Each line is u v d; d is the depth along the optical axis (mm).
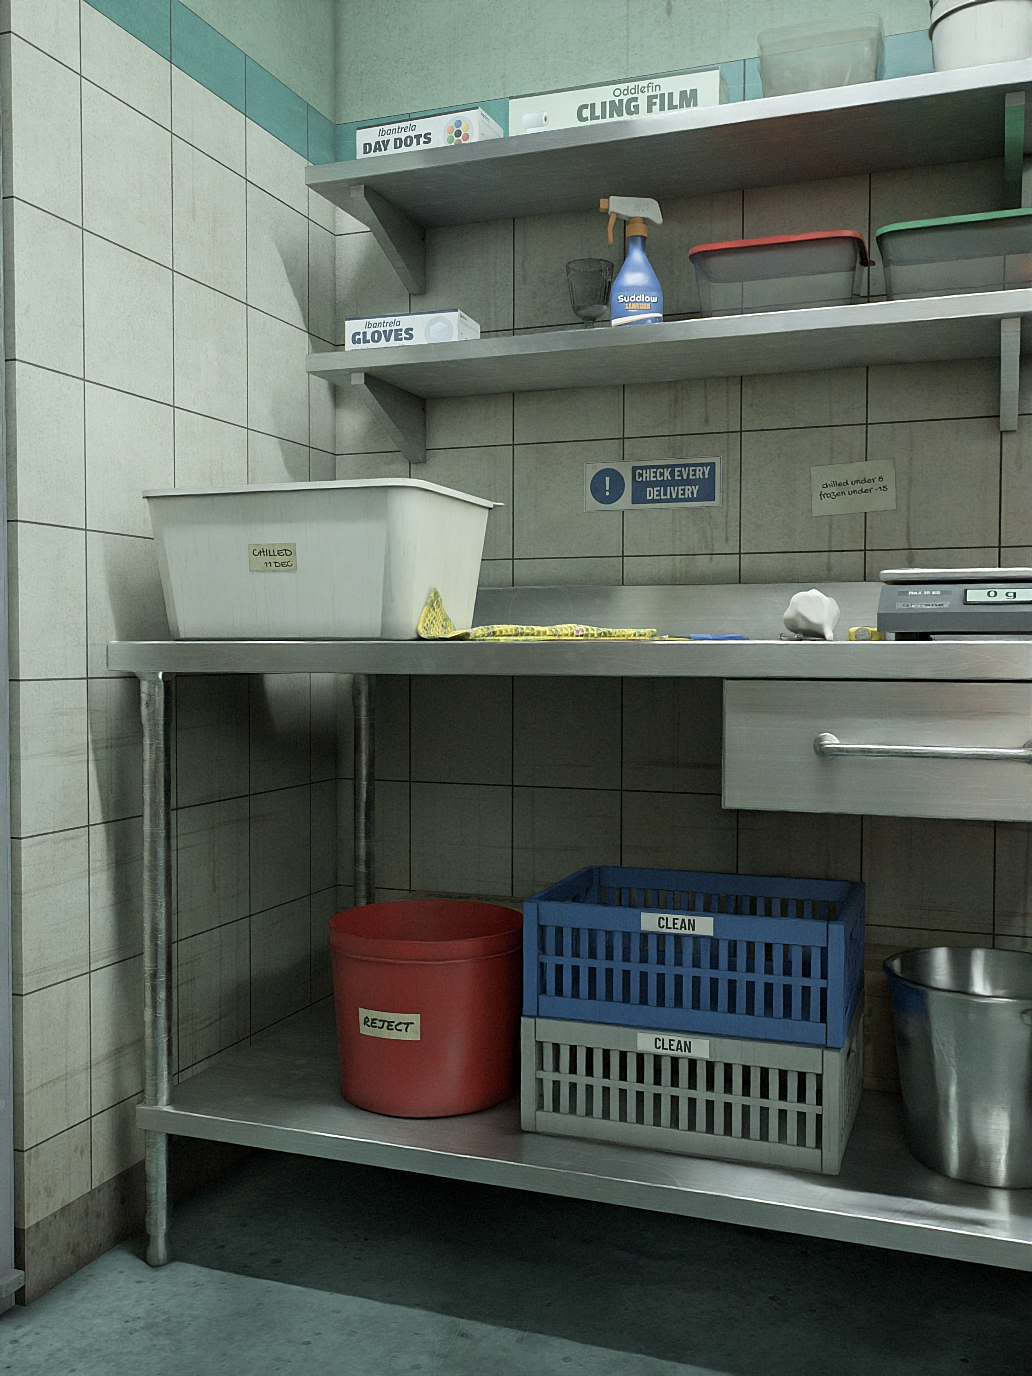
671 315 2155
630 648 1464
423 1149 1603
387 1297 1676
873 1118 1713
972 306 1736
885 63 2022
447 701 2321
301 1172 2075
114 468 1791
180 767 1945
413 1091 1702
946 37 1797
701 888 1860
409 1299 1671
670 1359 1531
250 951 2135
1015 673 1321
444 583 1739
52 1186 1696
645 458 2178
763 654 1412
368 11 2333
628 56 2166
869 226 2038
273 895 2200
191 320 1956
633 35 2162
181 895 1953
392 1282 1715
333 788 2393
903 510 2034
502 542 2274
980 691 1342
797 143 1912
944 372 2006
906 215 2018
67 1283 1712
